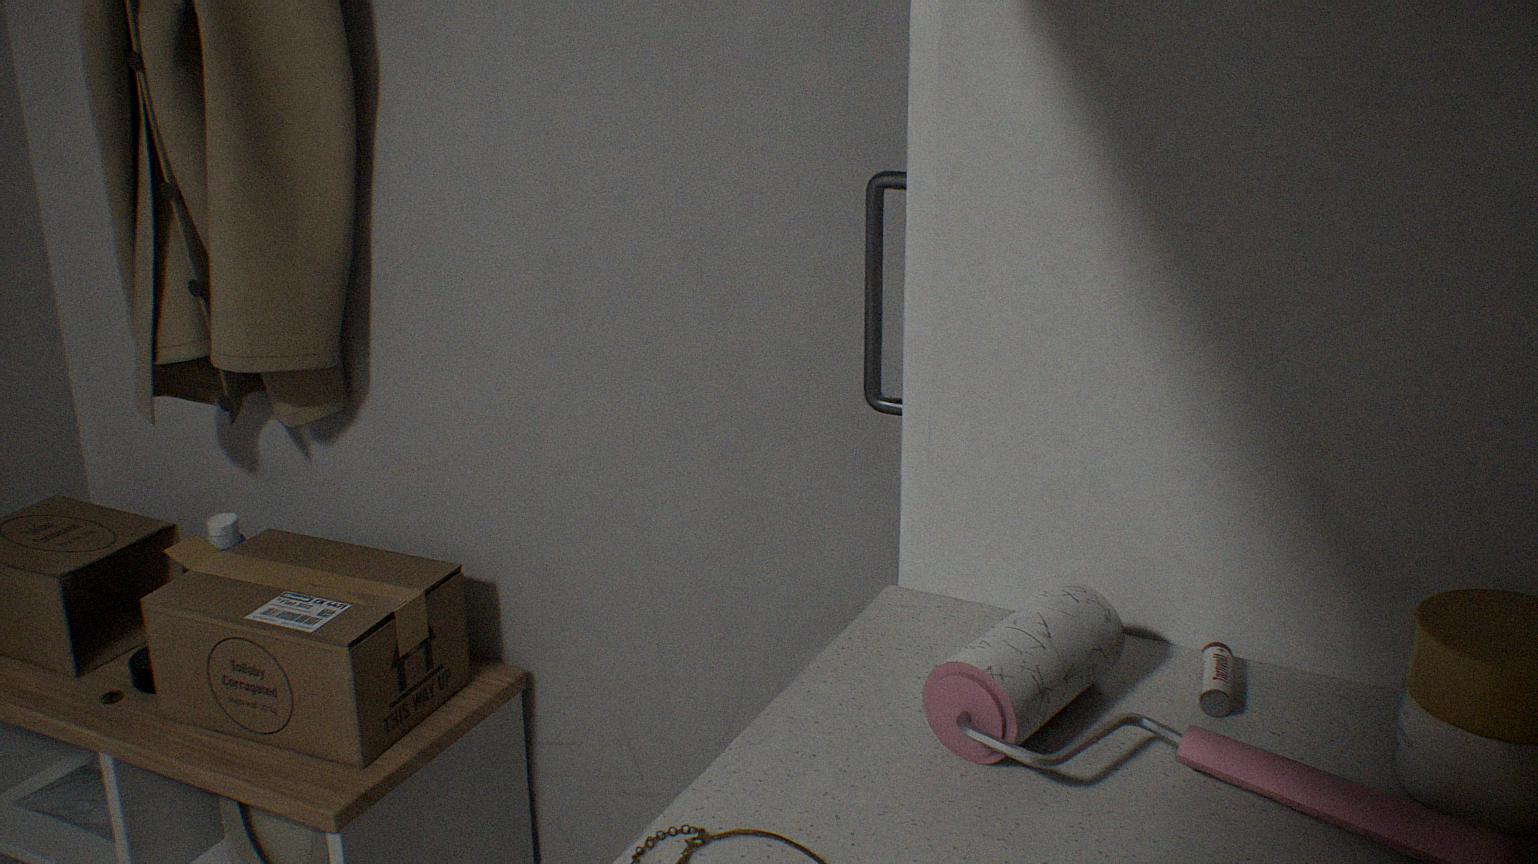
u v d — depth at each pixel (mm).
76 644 1719
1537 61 613
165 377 1659
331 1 1441
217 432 1797
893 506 1400
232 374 1604
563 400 1541
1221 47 667
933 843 608
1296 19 650
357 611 1489
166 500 1879
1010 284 747
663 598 1561
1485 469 671
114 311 1815
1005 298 750
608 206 1443
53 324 1858
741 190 1371
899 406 844
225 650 1499
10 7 1735
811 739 682
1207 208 692
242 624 1477
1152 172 698
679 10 1344
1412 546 696
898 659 751
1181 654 753
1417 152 644
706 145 1373
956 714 657
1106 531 764
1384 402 682
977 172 737
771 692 1534
